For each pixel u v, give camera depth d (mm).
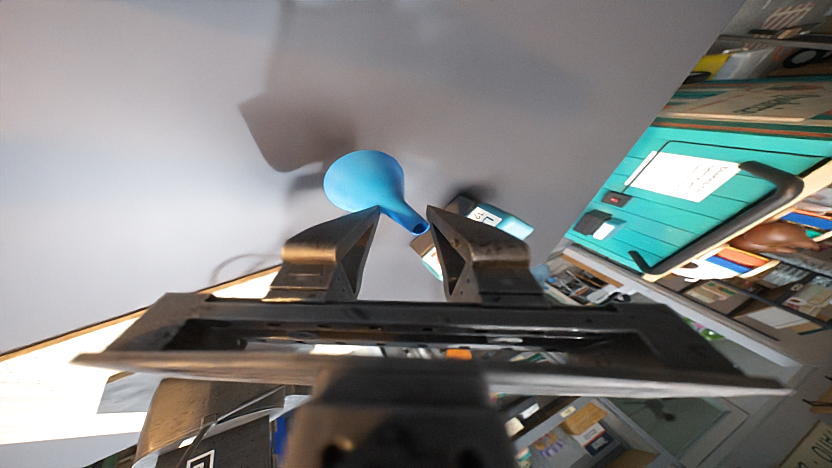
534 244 448
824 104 603
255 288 201
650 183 682
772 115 578
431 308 62
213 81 103
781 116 564
